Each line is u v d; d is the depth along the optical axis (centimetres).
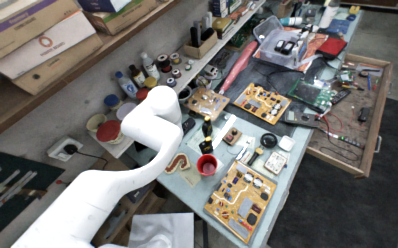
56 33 39.9
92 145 85.8
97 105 78.2
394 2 240.9
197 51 92.7
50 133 67.0
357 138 90.9
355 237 120.5
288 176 79.2
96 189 25.0
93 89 73.3
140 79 84.3
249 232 68.1
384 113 168.1
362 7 266.4
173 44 101.0
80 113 73.3
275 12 161.5
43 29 37.5
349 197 134.1
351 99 104.6
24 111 40.8
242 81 116.0
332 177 143.9
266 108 100.1
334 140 92.2
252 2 121.2
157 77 90.7
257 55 128.5
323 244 121.1
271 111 97.1
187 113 106.4
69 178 83.4
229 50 139.8
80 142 79.5
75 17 40.9
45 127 64.6
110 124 71.2
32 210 75.1
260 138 92.0
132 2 53.2
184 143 97.7
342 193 136.4
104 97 79.3
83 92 70.4
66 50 43.7
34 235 20.7
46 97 43.2
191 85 118.0
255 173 80.4
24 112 40.9
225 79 121.5
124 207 110.2
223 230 71.4
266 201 73.2
